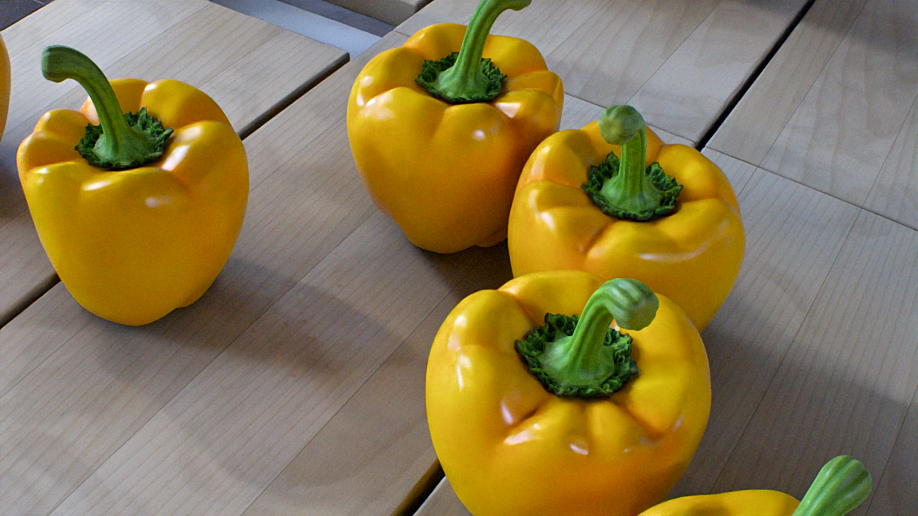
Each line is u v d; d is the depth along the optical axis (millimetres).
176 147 397
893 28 647
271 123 533
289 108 544
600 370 329
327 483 379
